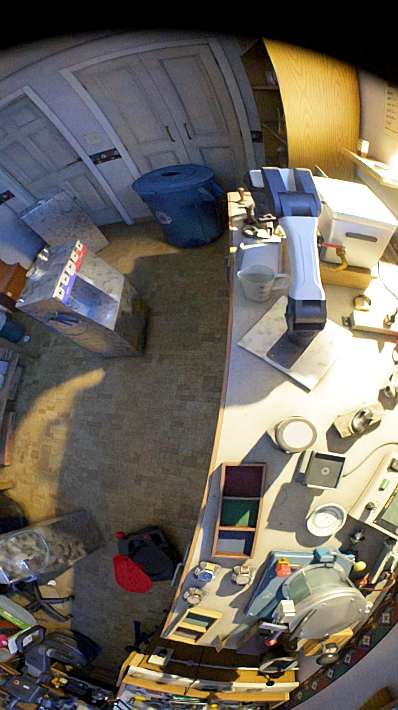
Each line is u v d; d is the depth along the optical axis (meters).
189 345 1.577
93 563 1.446
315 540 0.434
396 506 0.332
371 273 0.427
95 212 1.951
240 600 0.441
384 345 0.471
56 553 1.066
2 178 1.202
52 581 1.469
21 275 1.938
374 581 0.313
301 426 0.401
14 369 1.788
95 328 1.241
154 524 1.398
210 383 1.486
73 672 1.017
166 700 0.283
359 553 0.381
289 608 0.278
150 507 1.431
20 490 1.754
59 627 1.370
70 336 1.367
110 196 1.623
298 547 0.443
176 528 1.353
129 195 1.615
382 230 0.278
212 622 0.432
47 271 0.976
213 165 1.140
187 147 0.971
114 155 1.096
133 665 0.440
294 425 0.406
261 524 0.488
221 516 0.515
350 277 0.479
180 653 0.522
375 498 0.382
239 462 0.527
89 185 1.540
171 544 1.325
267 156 0.842
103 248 2.065
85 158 1.109
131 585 0.979
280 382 0.547
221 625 0.426
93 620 1.317
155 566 1.194
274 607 0.384
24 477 1.763
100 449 1.612
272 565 0.426
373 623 0.232
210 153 1.007
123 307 1.350
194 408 1.484
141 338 1.633
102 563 1.428
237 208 0.695
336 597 0.238
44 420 1.803
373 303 0.494
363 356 0.488
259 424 0.543
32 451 1.784
